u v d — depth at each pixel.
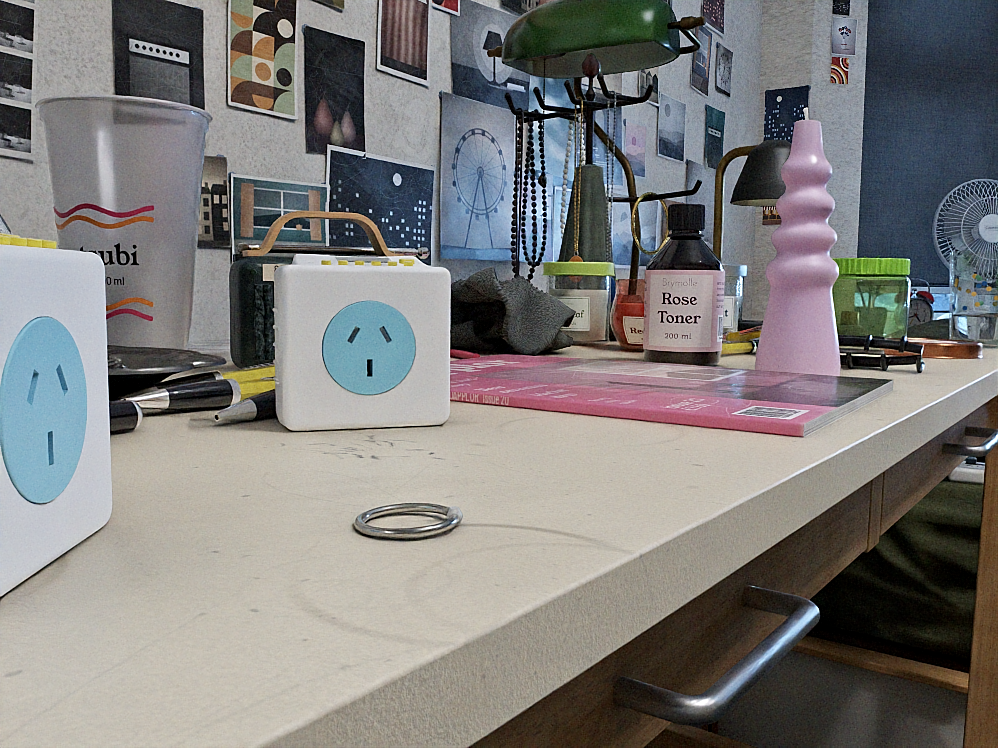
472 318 0.831
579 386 0.500
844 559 0.493
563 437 0.368
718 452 0.339
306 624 0.164
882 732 1.218
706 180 2.021
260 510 0.245
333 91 1.108
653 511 0.249
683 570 0.233
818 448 0.349
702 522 0.241
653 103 1.788
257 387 0.451
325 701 0.134
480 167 1.353
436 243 1.290
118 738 0.122
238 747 0.120
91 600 0.174
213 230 0.982
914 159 2.382
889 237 2.391
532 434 0.374
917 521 1.188
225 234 0.994
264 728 0.125
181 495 0.261
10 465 0.174
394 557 0.205
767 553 0.387
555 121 1.510
